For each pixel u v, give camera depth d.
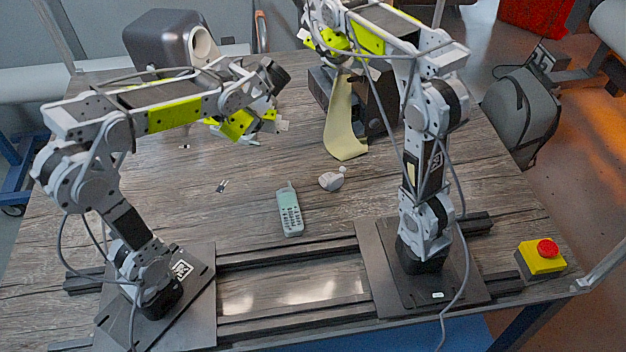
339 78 1.025
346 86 1.057
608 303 1.677
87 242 0.987
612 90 2.299
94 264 0.949
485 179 1.095
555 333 1.604
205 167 1.133
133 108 0.603
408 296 0.832
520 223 1.006
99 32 1.860
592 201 2.001
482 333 1.376
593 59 2.359
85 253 0.968
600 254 1.819
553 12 2.760
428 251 0.810
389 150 1.165
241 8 1.886
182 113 0.600
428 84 0.613
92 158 0.523
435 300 0.826
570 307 1.669
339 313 0.828
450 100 0.610
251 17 1.925
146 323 0.803
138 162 1.148
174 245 0.913
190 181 1.102
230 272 0.933
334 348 1.351
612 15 1.770
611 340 1.584
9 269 0.944
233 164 1.139
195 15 1.153
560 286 0.901
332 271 0.931
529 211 1.028
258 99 0.733
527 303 0.932
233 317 0.825
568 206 1.984
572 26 2.125
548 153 2.204
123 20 1.838
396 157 1.148
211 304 0.837
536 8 2.818
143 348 0.773
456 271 0.866
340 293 0.898
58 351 0.794
